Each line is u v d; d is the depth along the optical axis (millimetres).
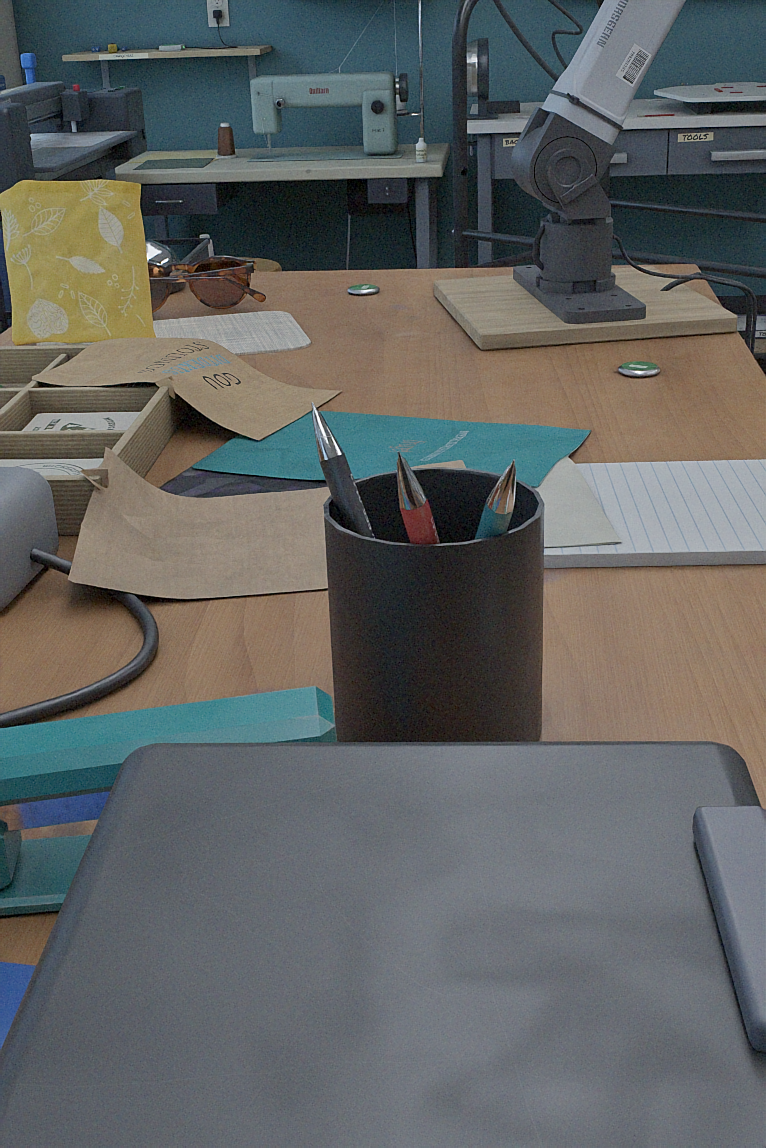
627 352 1095
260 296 1278
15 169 2666
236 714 452
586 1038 214
